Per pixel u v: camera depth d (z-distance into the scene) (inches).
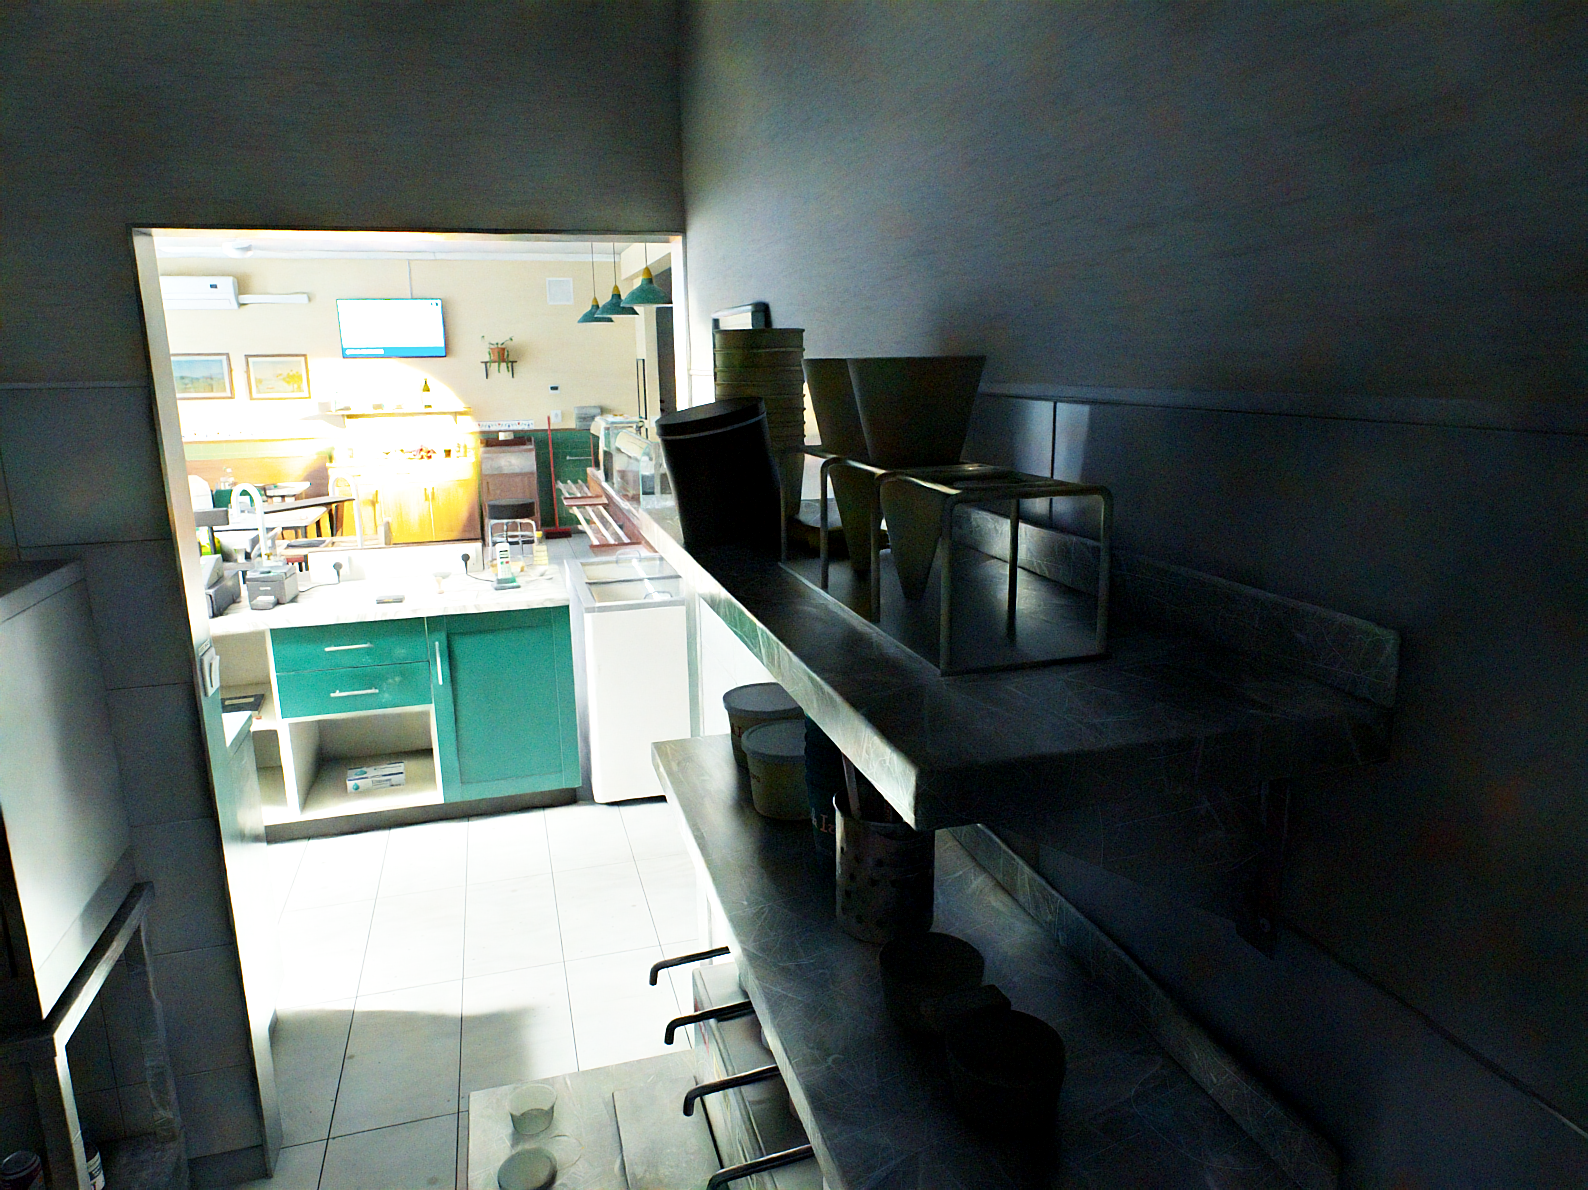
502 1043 112.54
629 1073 54.80
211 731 86.30
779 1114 41.95
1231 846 23.97
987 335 36.72
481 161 82.22
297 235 82.03
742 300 70.47
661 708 168.82
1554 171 17.10
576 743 168.13
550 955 129.03
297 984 123.88
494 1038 113.39
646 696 167.69
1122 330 28.97
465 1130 99.90
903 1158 24.78
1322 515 22.45
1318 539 22.61
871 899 33.45
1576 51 16.62
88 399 78.10
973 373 27.16
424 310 404.27
